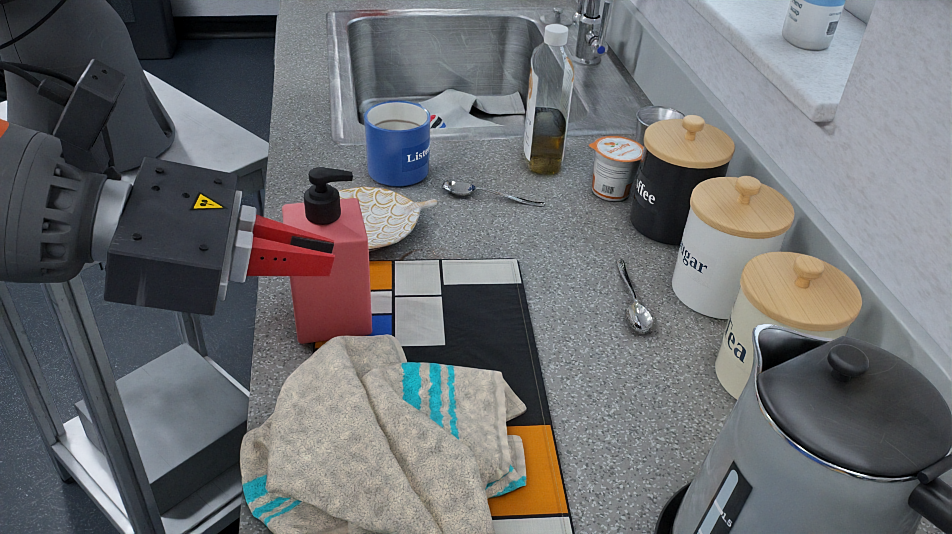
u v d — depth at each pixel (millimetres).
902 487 464
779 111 968
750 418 512
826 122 876
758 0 1105
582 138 1204
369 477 631
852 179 837
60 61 1066
